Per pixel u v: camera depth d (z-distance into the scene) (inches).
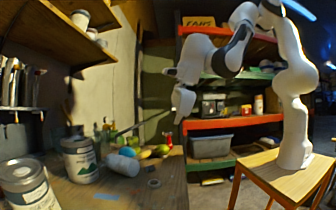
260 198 35.35
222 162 50.54
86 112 32.07
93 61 24.70
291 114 12.00
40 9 5.30
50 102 18.37
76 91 27.69
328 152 34.35
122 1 27.77
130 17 64.97
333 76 194.66
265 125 92.32
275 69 58.65
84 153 10.25
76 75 27.38
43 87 16.20
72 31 12.26
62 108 20.71
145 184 11.47
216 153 56.18
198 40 14.51
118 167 12.45
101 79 40.90
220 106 57.76
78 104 28.52
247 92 94.63
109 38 44.11
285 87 13.32
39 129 13.22
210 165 50.74
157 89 97.93
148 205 8.03
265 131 72.15
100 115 39.91
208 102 58.10
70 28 11.44
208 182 56.81
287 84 12.65
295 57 10.64
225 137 55.01
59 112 21.15
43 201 2.30
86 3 16.10
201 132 68.59
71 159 9.16
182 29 54.28
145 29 105.36
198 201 44.55
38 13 5.60
